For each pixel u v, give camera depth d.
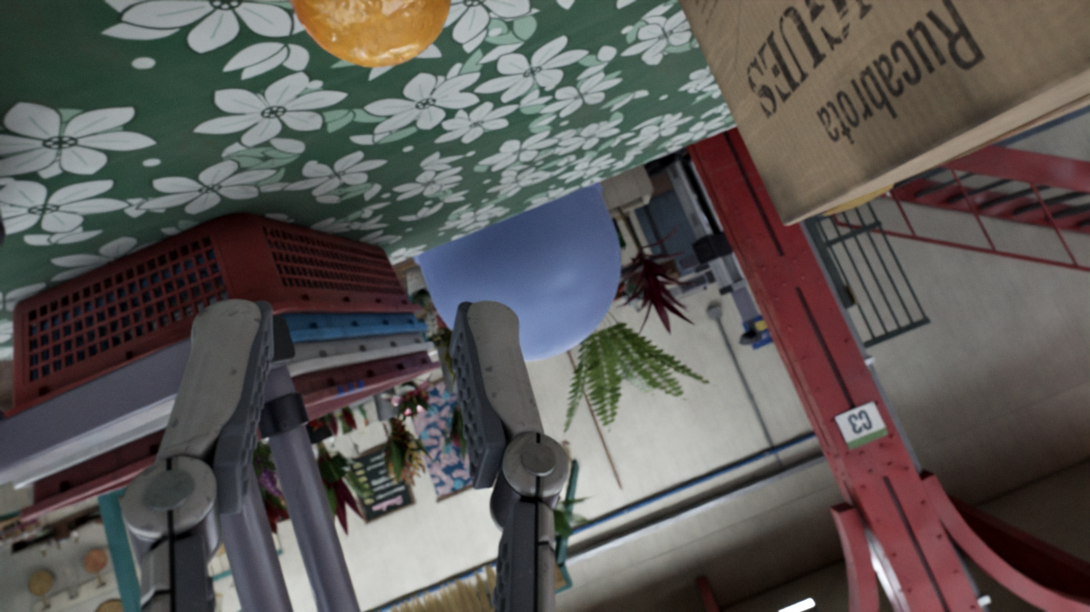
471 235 1.280
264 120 0.482
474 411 0.121
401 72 0.493
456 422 4.381
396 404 4.128
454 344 0.142
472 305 0.137
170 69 0.383
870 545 3.133
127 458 0.583
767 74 0.415
